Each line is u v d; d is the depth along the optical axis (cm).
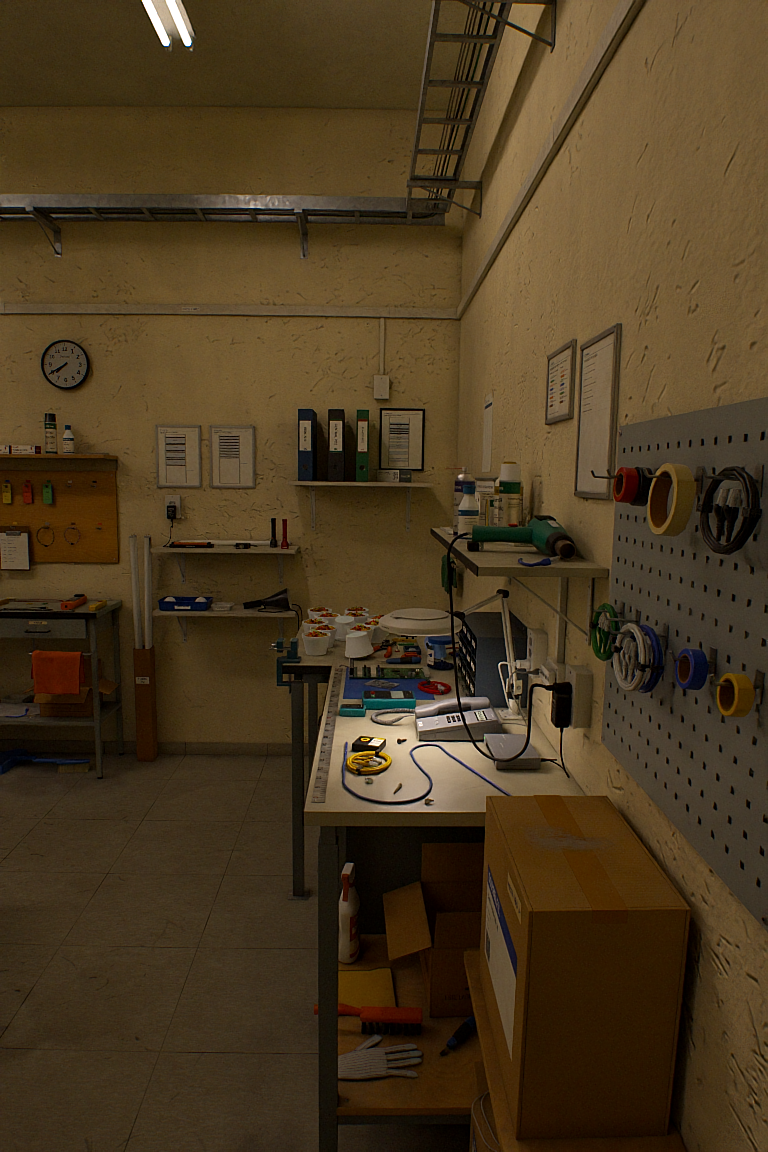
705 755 94.4
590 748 149.3
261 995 215.1
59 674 352.5
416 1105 152.6
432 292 372.9
